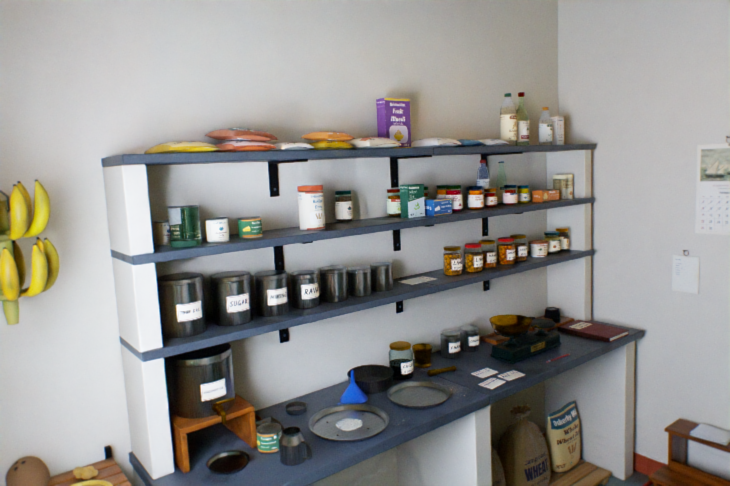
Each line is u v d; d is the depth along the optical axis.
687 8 2.737
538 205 2.854
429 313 2.811
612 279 3.203
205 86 2.035
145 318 1.716
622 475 3.116
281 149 2.000
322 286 2.241
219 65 2.061
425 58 2.677
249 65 2.133
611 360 3.091
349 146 2.168
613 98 3.080
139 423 1.824
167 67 1.948
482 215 2.598
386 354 2.655
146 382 1.731
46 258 1.489
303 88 2.283
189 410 1.847
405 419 2.105
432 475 2.547
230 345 1.957
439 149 2.400
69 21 1.756
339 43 2.374
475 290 3.011
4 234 1.424
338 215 2.357
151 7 1.902
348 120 2.429
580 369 3.252
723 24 2.623
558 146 2.923
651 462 3.128
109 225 1.847
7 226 1.443
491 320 2.733
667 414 3.038
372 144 2.191
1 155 1.672
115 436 1.927
